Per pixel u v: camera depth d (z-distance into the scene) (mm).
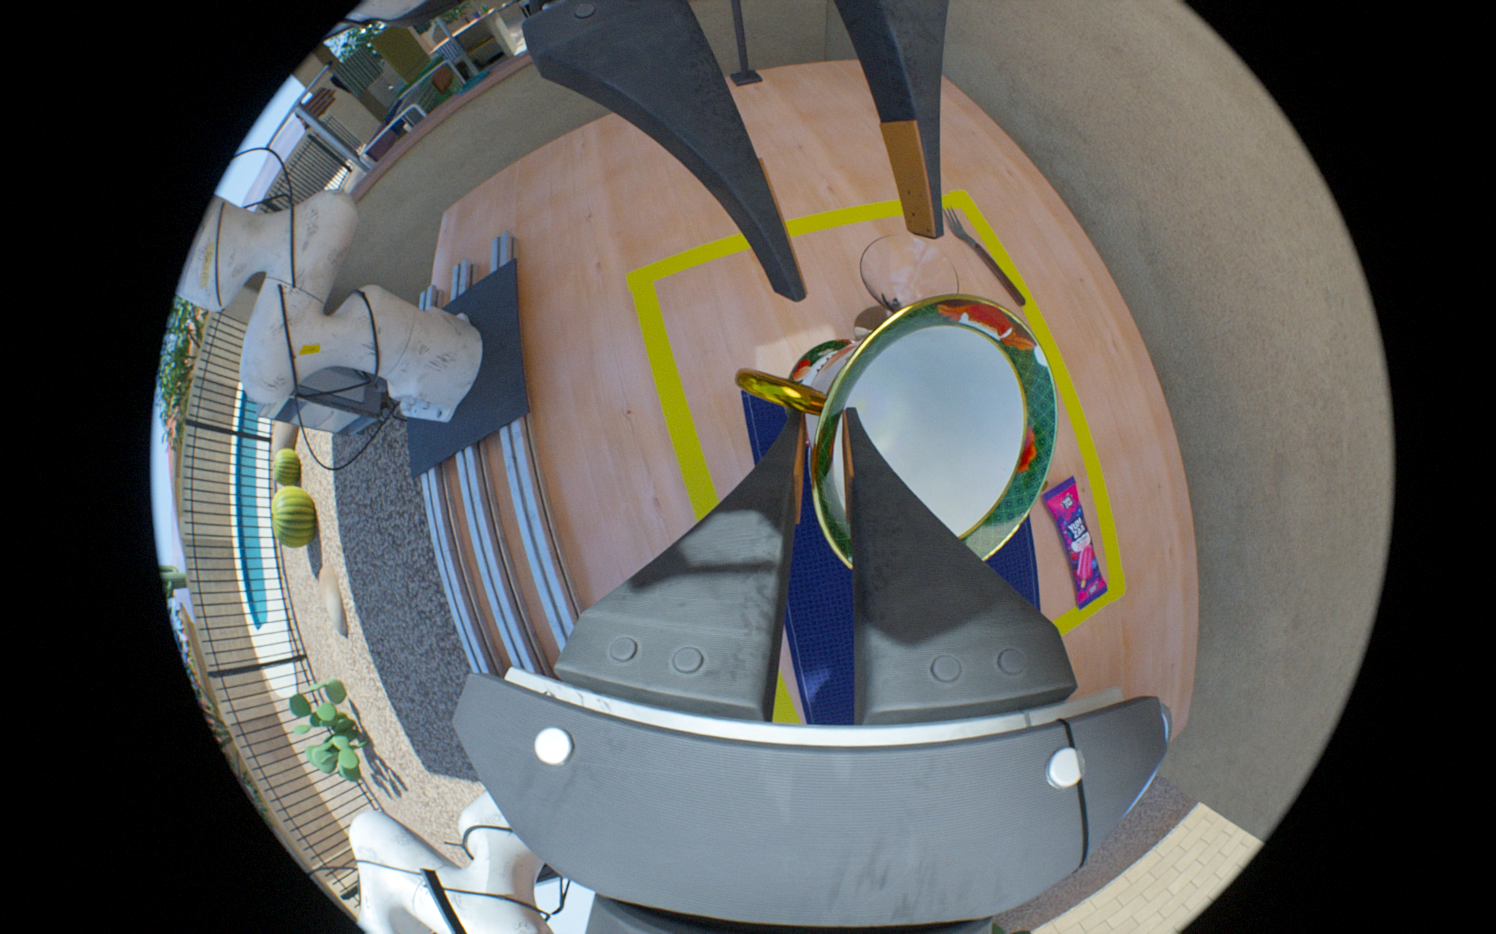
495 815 218
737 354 502
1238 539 396
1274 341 217
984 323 114
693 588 65
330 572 1377
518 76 699
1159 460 454
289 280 122
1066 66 321
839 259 510
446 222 579
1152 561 438
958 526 153
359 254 923
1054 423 130
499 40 1600
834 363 154
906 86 70
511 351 473
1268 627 260
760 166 74
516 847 195
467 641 442
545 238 544
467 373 456
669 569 70
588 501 492
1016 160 523
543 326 524
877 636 55
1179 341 481
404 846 95
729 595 64
